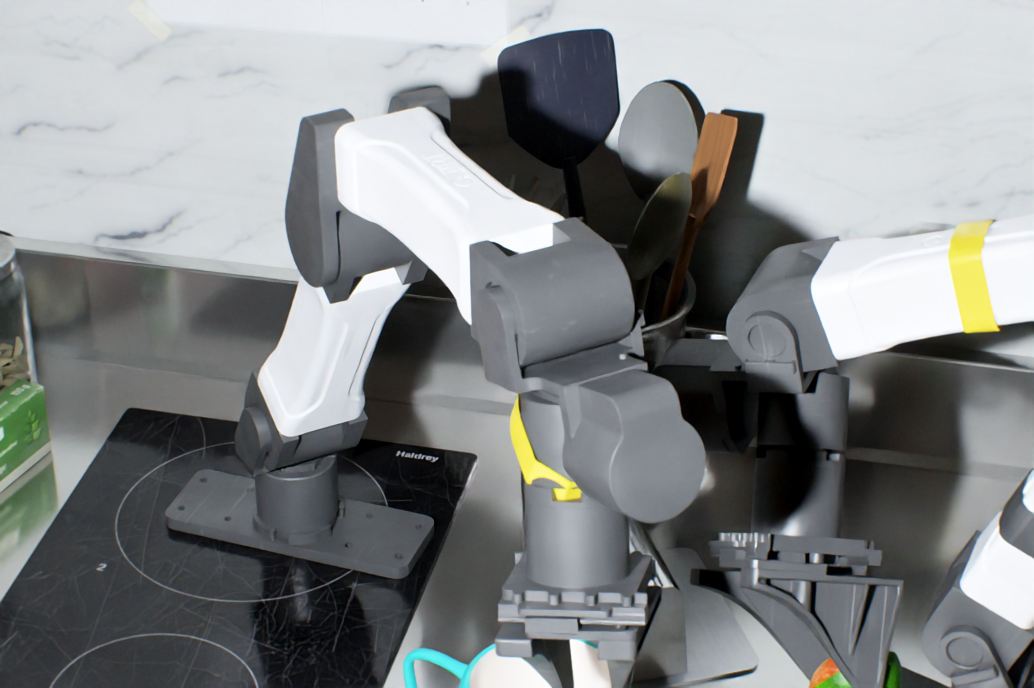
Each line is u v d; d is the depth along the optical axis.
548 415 1.229
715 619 1.663
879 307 1.362
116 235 1.922
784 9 1.683
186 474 1.810
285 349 1.593
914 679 1.585
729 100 1.732
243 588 1.687
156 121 1.854
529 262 1.217
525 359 1.211
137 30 1.813
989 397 1.792
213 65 1.815
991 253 1.320
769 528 1.425
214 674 1.603
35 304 1.951
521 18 1.734
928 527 1.763
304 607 1.669
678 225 1.610
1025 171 1.708
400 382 1.909
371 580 1.697
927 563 1.724
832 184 1.750
